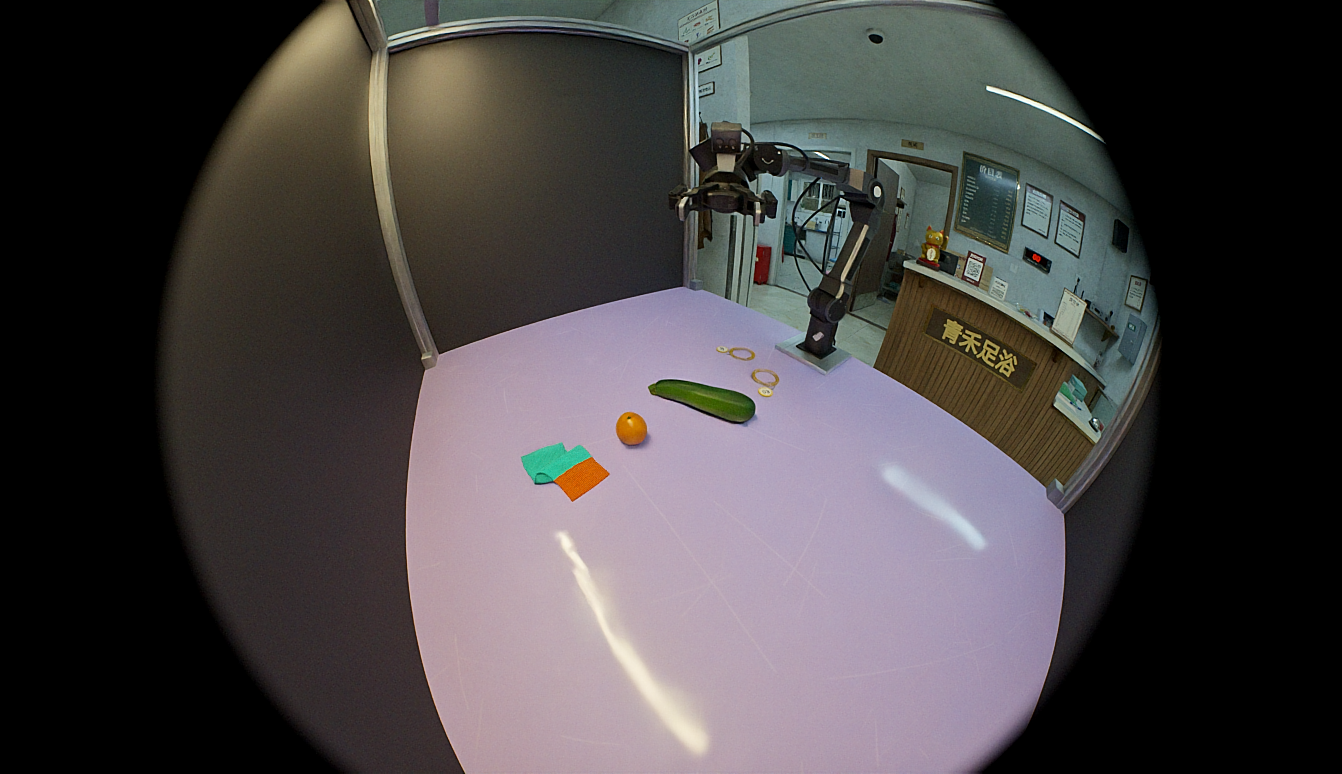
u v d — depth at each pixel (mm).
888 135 1730
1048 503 185
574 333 774
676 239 991
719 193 329
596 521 330
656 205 877
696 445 434
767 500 347
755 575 265
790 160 380
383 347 402
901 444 400
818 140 2431
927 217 3615
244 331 68
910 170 3030
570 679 174
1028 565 134
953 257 912
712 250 1824
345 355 259
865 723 96
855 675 147
